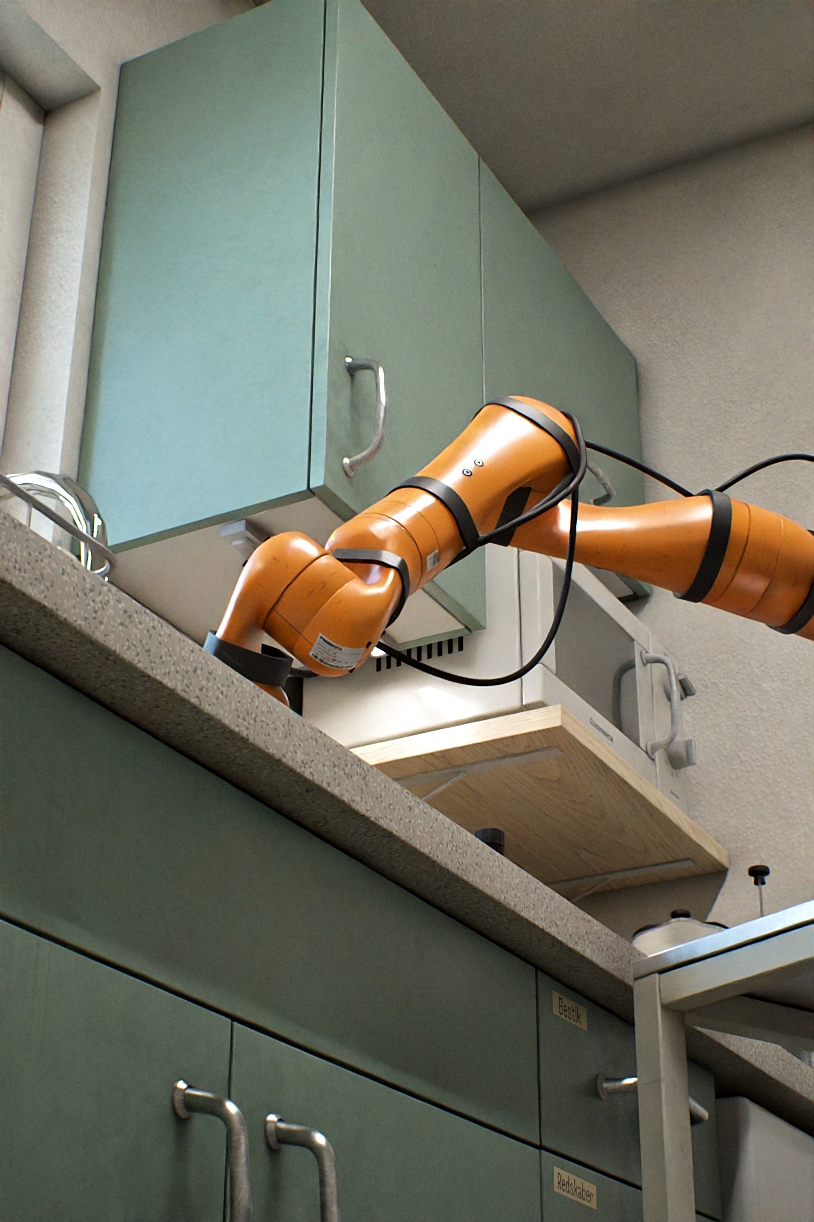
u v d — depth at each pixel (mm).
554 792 2286
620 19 2791
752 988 1436
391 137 2273
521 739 2144
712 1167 1739
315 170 2116
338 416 1979
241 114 2220
